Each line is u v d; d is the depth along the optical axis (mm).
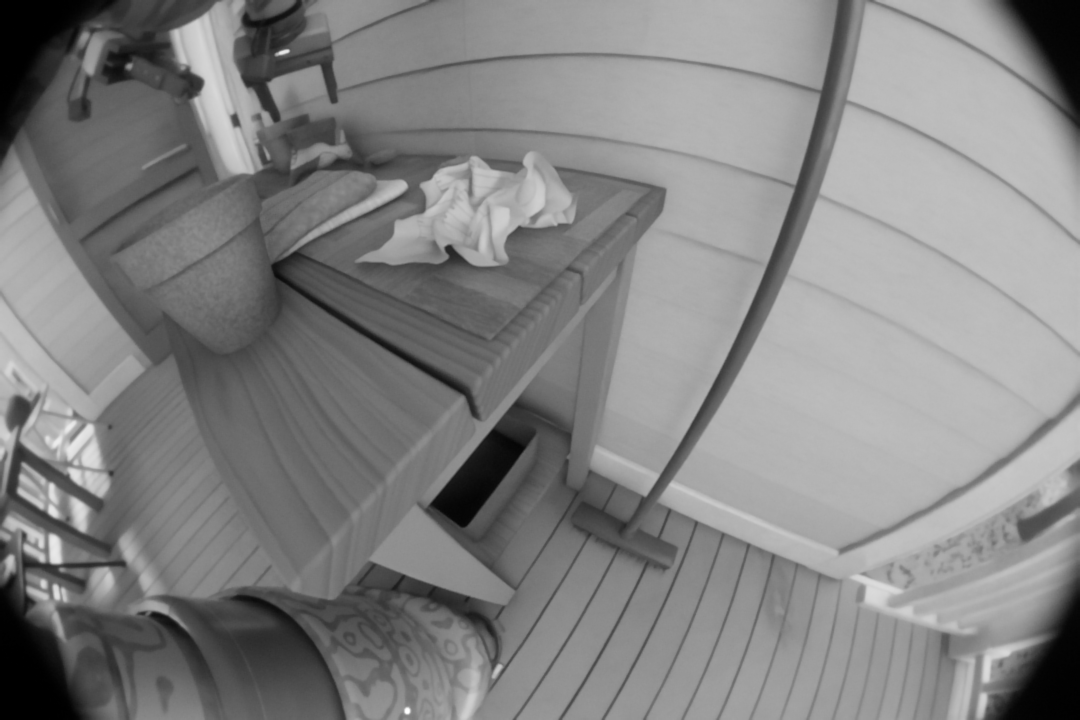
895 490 394
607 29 265
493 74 367
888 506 423
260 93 252
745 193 316
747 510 679
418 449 127
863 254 269
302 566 89
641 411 663
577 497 882
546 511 855
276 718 129
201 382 148
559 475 930
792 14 167
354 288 206
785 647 534
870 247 260
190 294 123
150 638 100
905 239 229
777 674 490
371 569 729
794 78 206
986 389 221
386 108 488
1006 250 145
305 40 216
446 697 352
